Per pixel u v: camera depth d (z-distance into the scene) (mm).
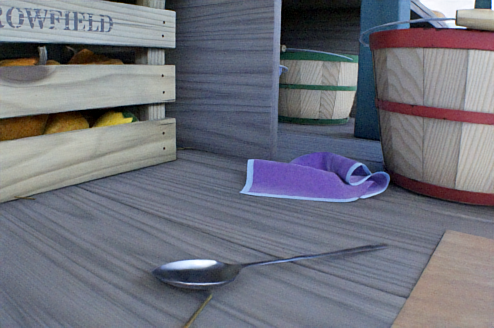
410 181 457
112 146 502
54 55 713
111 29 469
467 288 245
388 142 487
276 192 454
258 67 581
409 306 227
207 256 294
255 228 352
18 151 397
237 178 515
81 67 444
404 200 435
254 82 590
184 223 360
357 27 1200
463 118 382
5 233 317
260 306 231
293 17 1327
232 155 642
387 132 484
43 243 303
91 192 448
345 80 1017
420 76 404
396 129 459
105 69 473
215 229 348
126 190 453
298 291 248
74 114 511
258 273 270
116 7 468
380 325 211
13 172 395
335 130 968
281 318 219
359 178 482
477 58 357
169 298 236
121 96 501
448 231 343
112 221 356
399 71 429
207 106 655
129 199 421
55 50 713
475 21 333
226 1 593
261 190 461
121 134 511
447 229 351
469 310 219
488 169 391
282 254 302
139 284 251
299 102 1036
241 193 452
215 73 632
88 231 331
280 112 1092
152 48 544
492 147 381
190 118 684
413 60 406
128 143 523
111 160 504
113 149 504
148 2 524
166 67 558
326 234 341
